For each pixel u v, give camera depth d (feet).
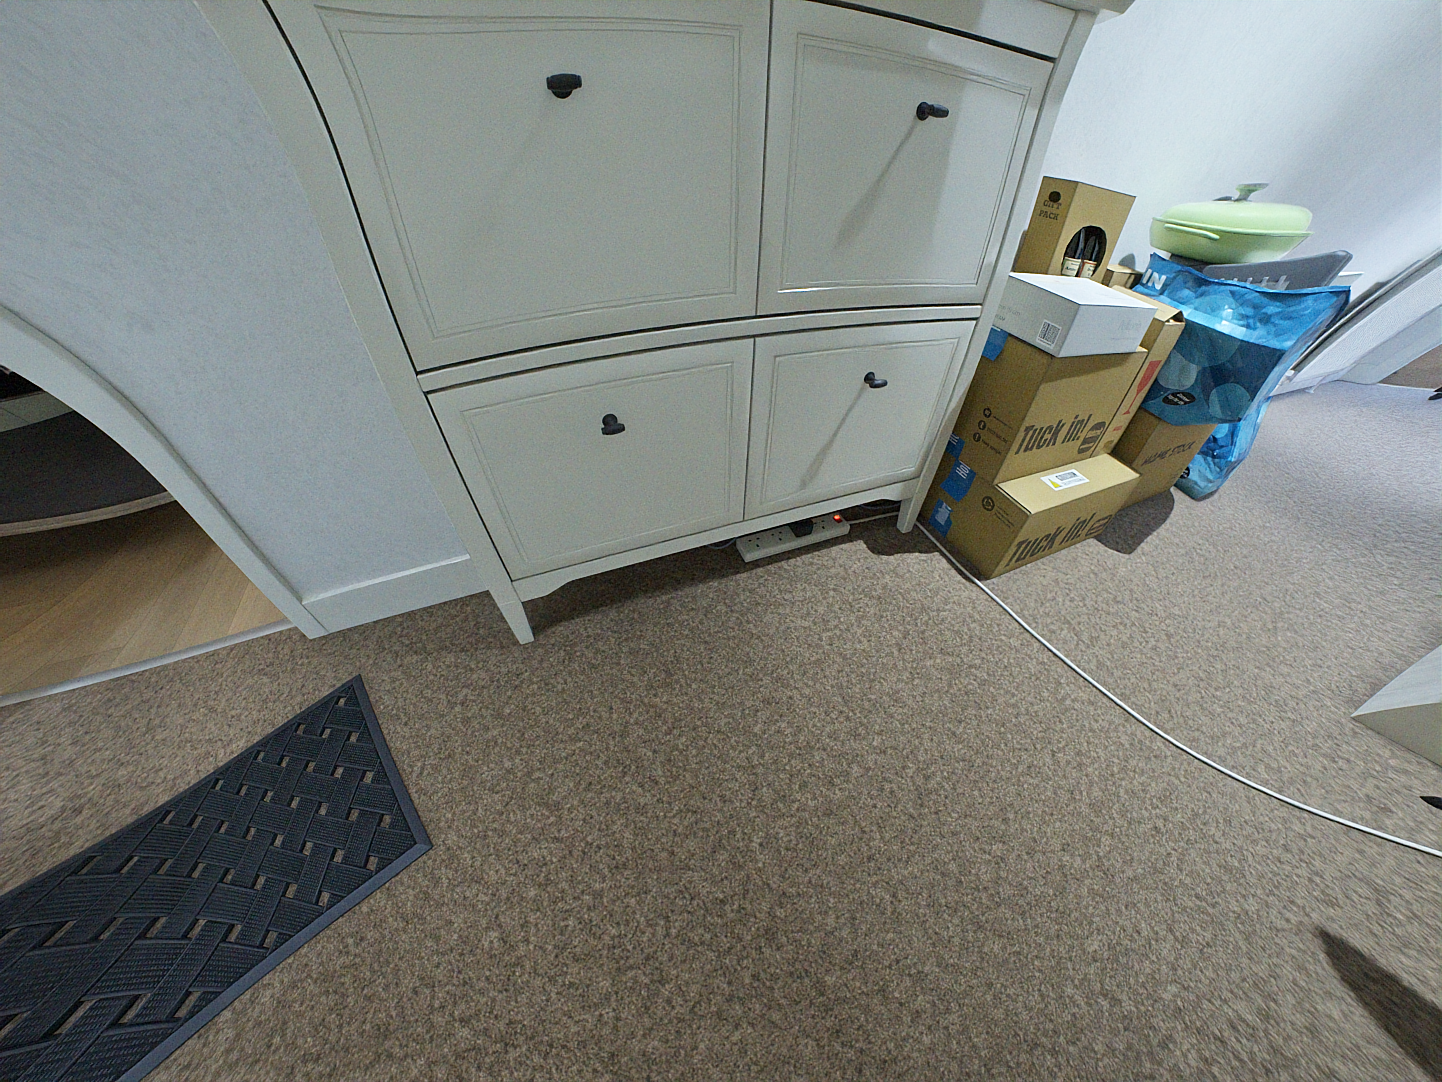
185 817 1.927
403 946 1.681
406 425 1.697
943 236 1.933
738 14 1.106
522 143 1.202
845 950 1.747
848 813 2.187
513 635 2.981
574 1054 1.450
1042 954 1.642
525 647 2.914
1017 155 1.713
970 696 2.635
